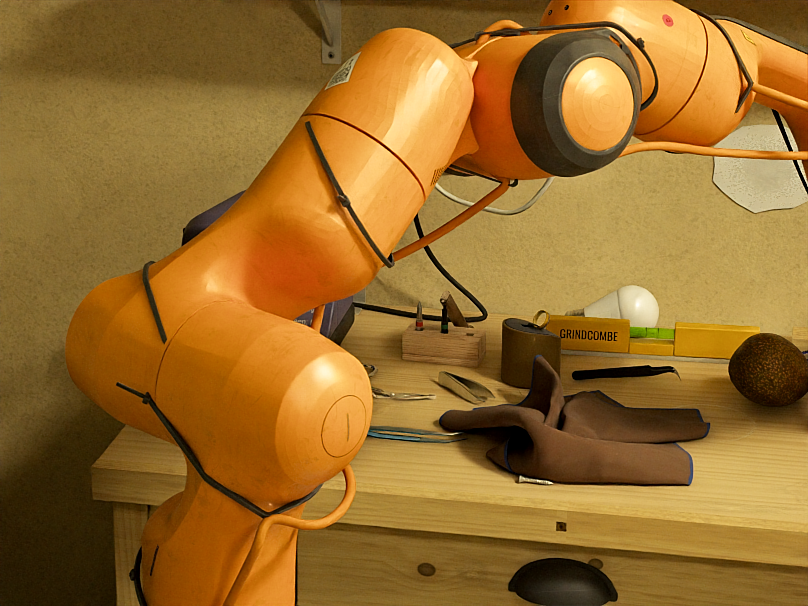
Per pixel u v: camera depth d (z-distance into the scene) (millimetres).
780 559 1866
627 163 2296
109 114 2392
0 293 2496
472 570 1973
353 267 1454
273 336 1377
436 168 1493
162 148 2394
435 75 1487
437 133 1484
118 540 2035
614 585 1950
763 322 2329
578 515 1888
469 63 1538
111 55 2367
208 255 1447
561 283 2358
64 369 2515
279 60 2332
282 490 1388
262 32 2324
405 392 2148
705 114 1637
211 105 2365
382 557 1986
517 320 2179
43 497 2581
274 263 1457
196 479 1403
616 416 2040
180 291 1437
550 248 2347
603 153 1508
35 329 2504
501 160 1543
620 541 1889
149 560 1463
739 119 1666
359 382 1378
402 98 1471
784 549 1862
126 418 1454
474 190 2340
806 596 1917
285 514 1425
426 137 1476
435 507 1913
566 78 1485
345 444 1370
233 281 1454
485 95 1528
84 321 1466
